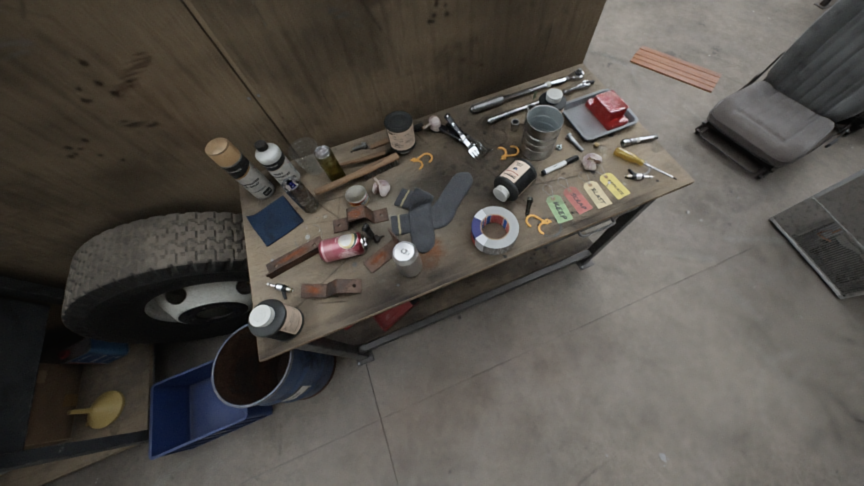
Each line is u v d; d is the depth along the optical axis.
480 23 0.945
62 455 0.988
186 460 1.370
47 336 1.410
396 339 1.553
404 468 1.319
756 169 1.891
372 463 1.332
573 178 0.981
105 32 0.643
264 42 0.768
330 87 0.932
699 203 1.808
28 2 0.570
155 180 0.967
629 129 1.058
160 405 1.326
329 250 0.842
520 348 1.507
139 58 0.700
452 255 0.885
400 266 0.775
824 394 1.363
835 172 1.855
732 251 1.670
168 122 0.838
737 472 1.260
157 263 0.941
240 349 1.245
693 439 1.315
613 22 2.595
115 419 1.287
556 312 1.574
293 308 0.800
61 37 0.624
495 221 0.916
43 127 0.739
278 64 0.822
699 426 1.334
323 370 1.392
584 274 1.654
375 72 0.947
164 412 1.331
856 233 1.396
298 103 0.936
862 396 1.353
